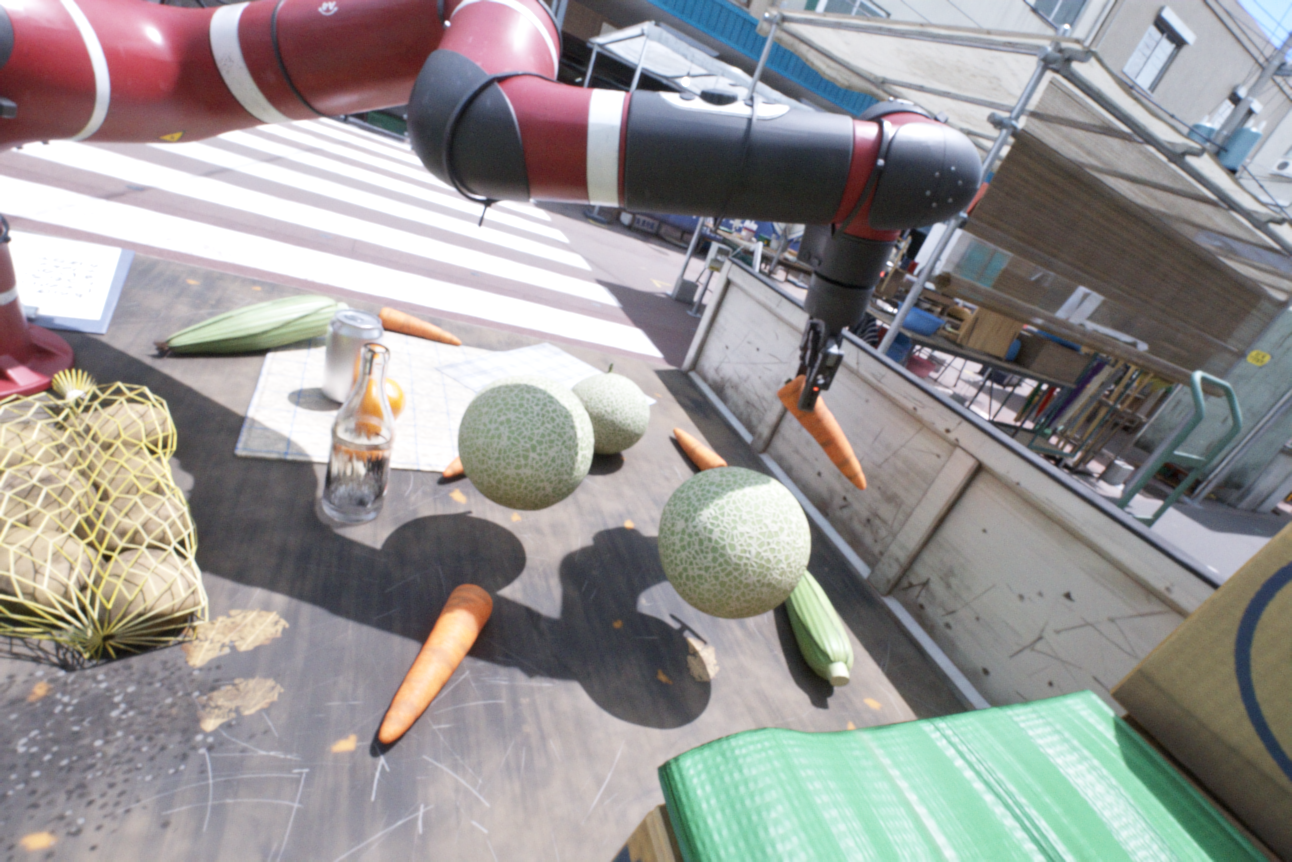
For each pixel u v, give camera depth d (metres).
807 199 0.481
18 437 0.495
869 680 0.698
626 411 0.858
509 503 0.578
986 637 0.727
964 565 0.764
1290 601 0.281
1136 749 0.293
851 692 0.669
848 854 0.173
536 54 0.511
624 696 0.551
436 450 0.777
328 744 0.423
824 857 0.169
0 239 0.563
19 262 0.803
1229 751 0.293
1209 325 4.129
